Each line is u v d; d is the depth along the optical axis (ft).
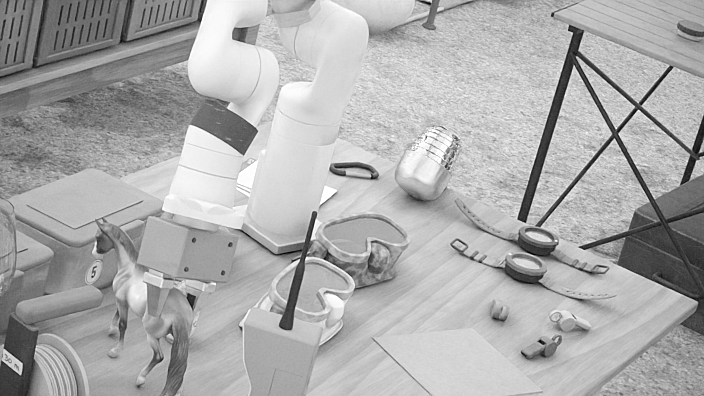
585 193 16.895
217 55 6.984
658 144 18.514
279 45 18.537
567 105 18.927
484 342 8.339
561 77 13.205
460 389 7.897
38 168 14.688
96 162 15.042
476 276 8.953
